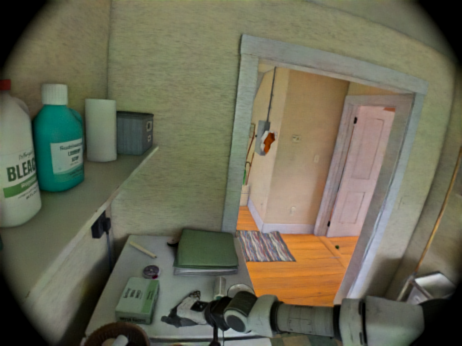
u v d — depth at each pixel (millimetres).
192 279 1063
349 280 1900
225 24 1118
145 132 982
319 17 1168
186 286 1014
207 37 1125
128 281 911
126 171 734
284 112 2801
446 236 1475
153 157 1274
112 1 999
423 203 1709
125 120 899
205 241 1238
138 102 1173
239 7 1100
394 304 335
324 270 2583
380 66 1282
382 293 1983
